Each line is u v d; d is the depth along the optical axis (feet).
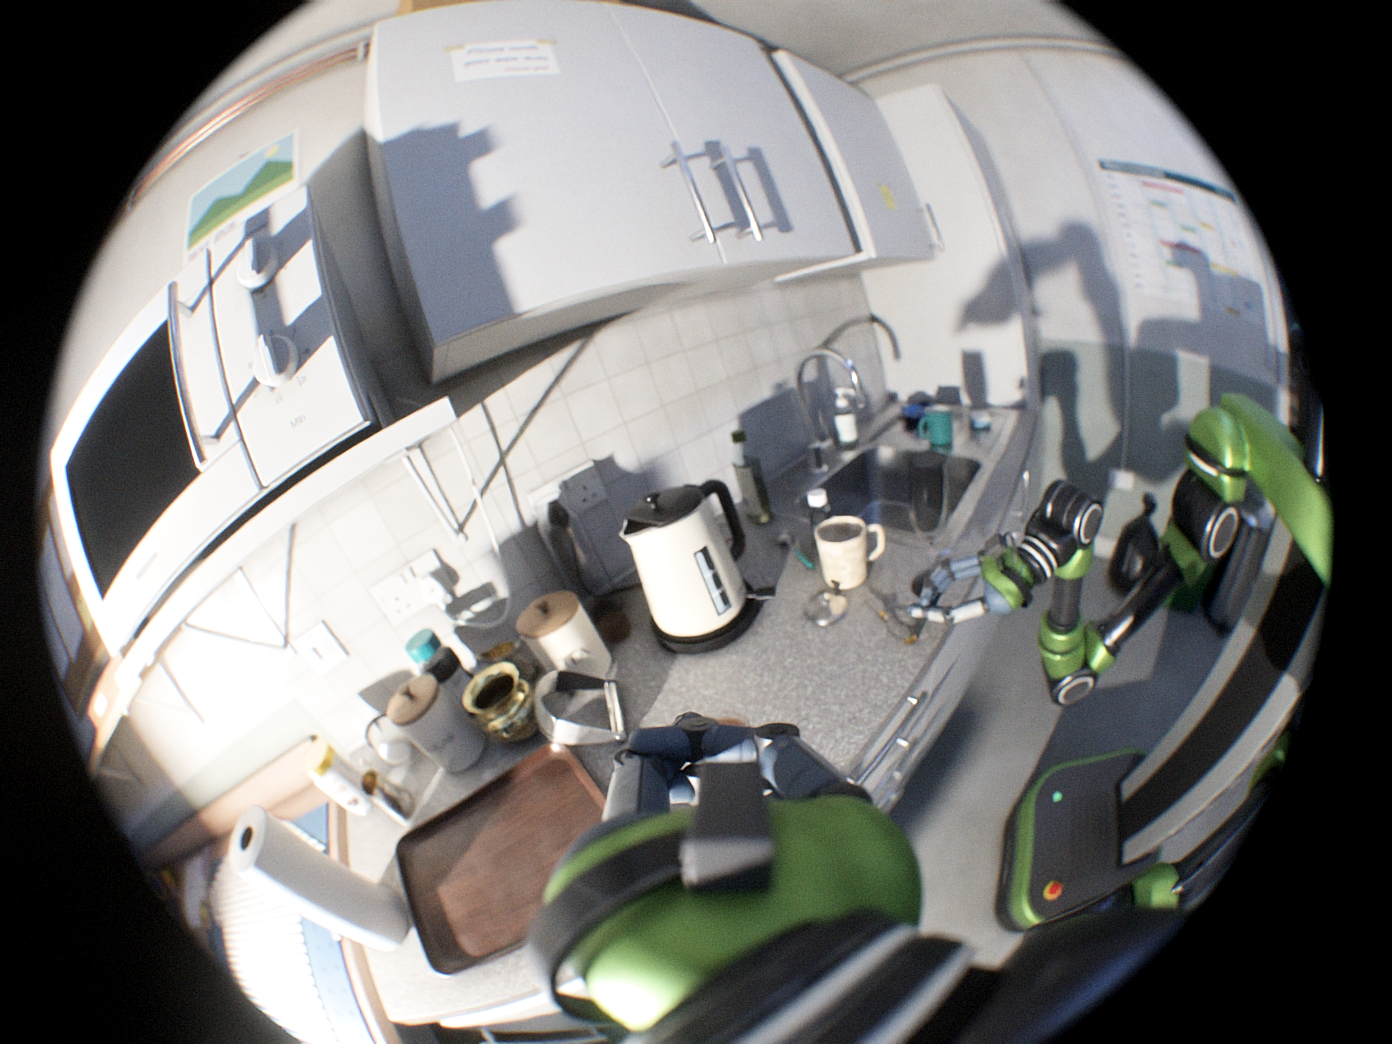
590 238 1.239
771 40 2.164
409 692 1.505
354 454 0.797
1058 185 2.047
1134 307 2.150
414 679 1.649
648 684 1.858
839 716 1.368
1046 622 1.383
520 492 2.318
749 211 1.460
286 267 0.509
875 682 1.440
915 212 2.705
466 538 2.167
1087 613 3.566
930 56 1.737
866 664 1.539
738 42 1.227
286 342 0.550
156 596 0.387
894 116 2.199
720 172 1.468
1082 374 3.425
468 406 2.027
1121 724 2.079
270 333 0.545
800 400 3.104
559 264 1.205
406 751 1.662
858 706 1.374
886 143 2.325
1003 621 4.314
